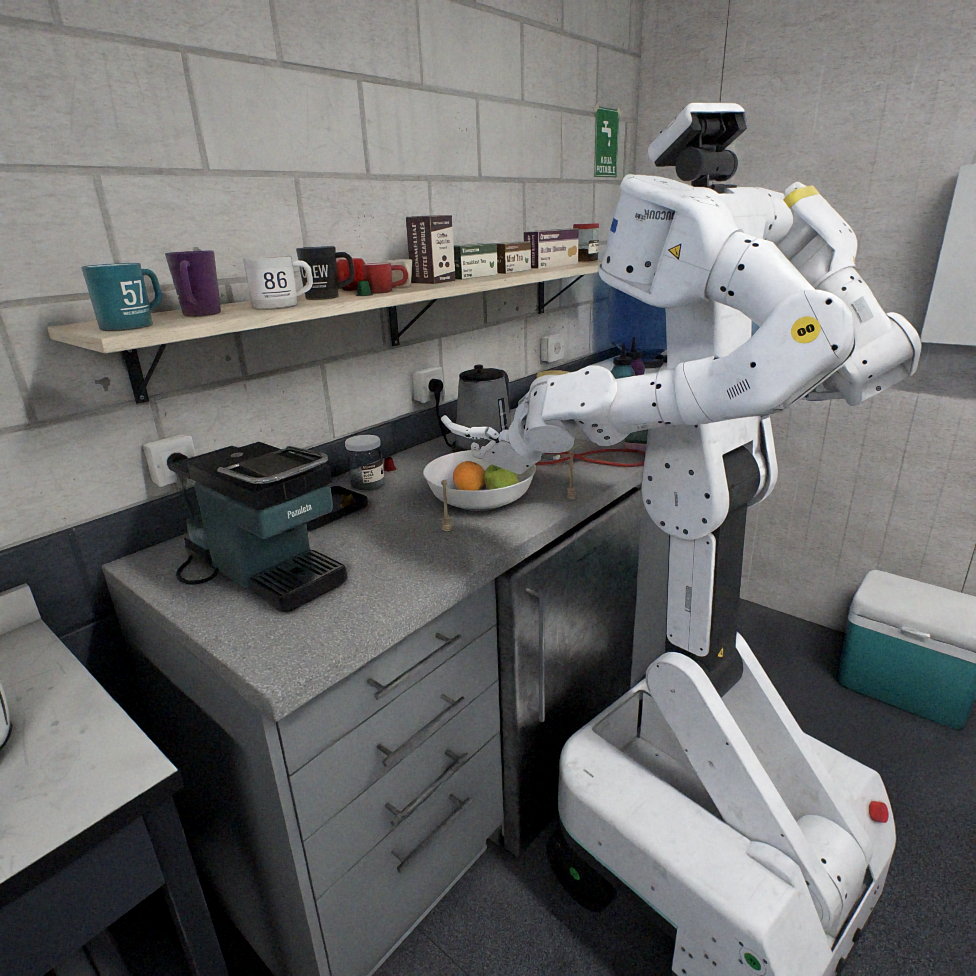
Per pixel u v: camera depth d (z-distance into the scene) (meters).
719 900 1.114
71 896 0.752
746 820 1.213
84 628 1.232
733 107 0.982
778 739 1.290
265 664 0.925
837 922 1.169
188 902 0.901
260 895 1.228
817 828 1.235
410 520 1.351
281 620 1.027
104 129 1.070
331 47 1.342
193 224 1.214
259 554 1.097
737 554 1.199
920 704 1.974
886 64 1.789
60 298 1.081
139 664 1.272
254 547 1.086
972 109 1.703
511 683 1.349
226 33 1.180
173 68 1.127
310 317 1.175
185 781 1.336
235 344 1.332
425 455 1.720
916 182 1.828
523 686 1.372
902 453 2.073
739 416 0.789
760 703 1.298
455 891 1.529
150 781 0.799
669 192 0.788
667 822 1.255
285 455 1.105
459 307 1.814
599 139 2.134
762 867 1.162
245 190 1.274
